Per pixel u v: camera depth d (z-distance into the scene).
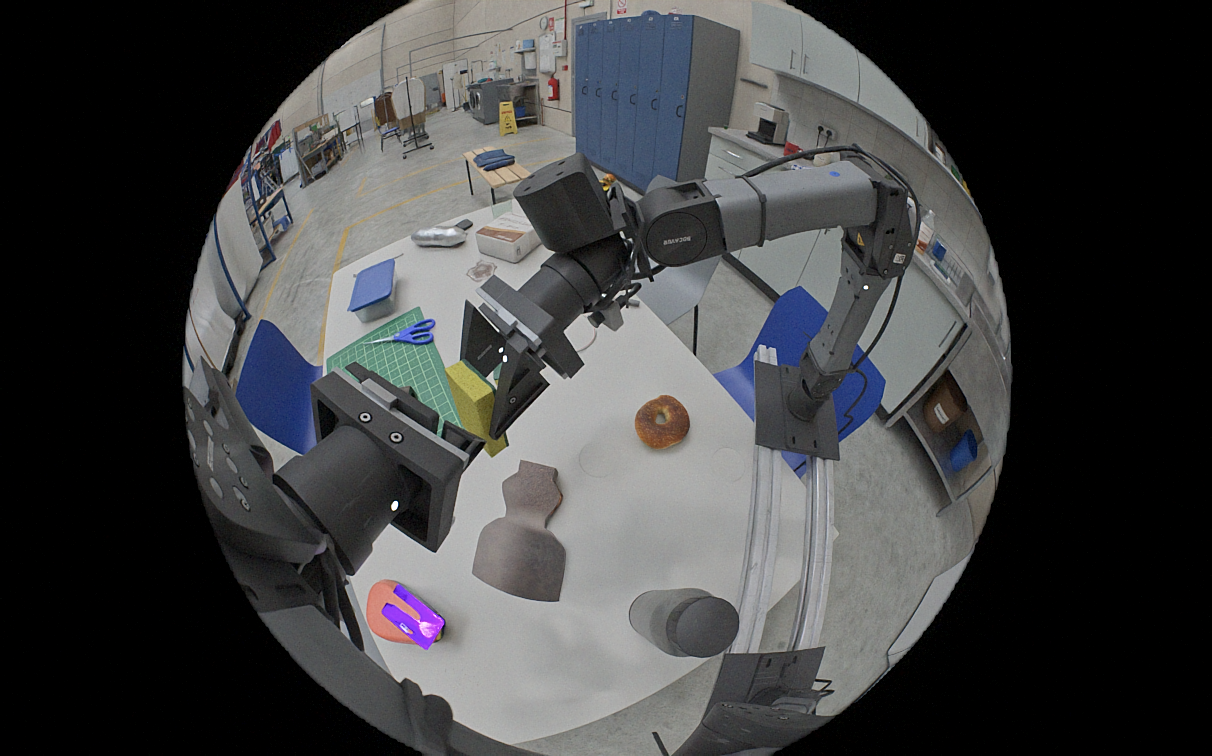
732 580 0.425
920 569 0.847
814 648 0.296
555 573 0.430
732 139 1.511
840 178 0.206
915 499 1.107
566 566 0.445
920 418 1.188
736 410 0.610
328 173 5.074
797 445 0.502
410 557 0.430
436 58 8.321
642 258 0.274
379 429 0.138
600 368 0.664
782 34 0.849
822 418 0.544
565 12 2.502
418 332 0.716
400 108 3.526
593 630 0.385
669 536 0.474
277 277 2.293
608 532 0.478
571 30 2.739
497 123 5.323
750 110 1.762
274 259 2.550
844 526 1.100
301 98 6.413
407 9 4.219
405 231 2.484
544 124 4.824
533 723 0.277
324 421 0.150
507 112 4.233
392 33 5.502
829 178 0.212
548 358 0.302
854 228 0.268
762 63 1.167
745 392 0.988
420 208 2.766
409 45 6.861
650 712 0.710
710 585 0.423
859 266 0.281
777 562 0.435
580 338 0.710
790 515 0.482
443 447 0.150
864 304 0.311
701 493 0.515
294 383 0.848
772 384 0.590
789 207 0.228
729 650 0.342
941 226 0.901
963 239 0.753
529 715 0.287
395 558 0.425
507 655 0.352
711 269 1.193
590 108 2.719
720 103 1.830
